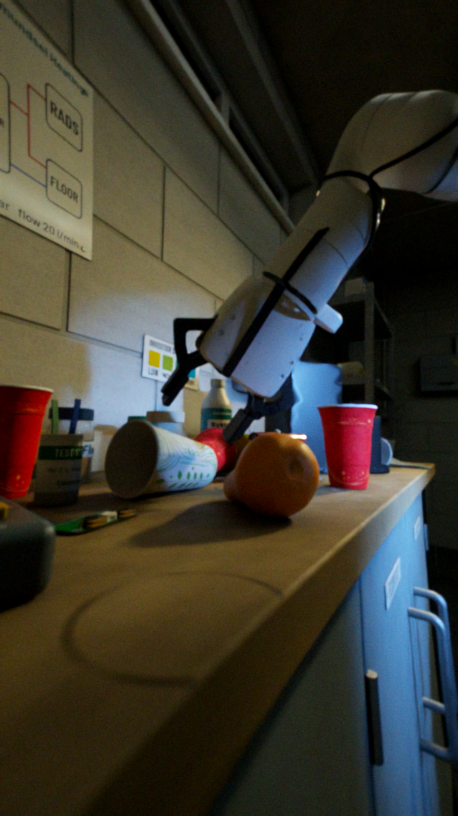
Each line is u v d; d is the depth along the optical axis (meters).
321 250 0.371
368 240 0.388
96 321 0.702
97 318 0.704
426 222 2.498
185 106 0.977
